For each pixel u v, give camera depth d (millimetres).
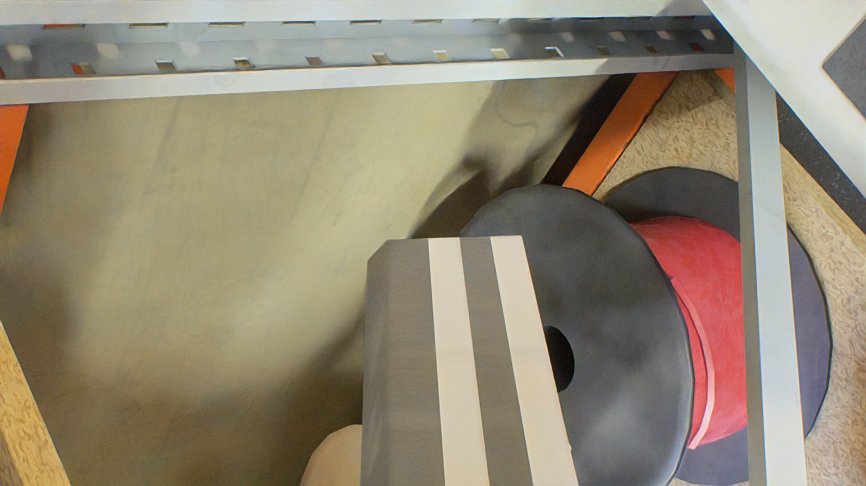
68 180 808
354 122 906
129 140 806
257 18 664
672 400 797
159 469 1186
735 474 943
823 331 866
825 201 866
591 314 844
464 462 88
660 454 811
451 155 1001
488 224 919
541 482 85
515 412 93
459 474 87
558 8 784
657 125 968
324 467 1107
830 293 862
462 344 103
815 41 493
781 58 507
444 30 819
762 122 819
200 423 1153
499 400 95
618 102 996
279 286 1032
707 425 863
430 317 107
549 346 918
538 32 870
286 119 866
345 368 1206
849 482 869
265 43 742
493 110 979
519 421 92
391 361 101
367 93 886
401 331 105
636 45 912
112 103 772
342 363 1195
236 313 1033
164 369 1048
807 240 872
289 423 1241
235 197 908
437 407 94
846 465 869
